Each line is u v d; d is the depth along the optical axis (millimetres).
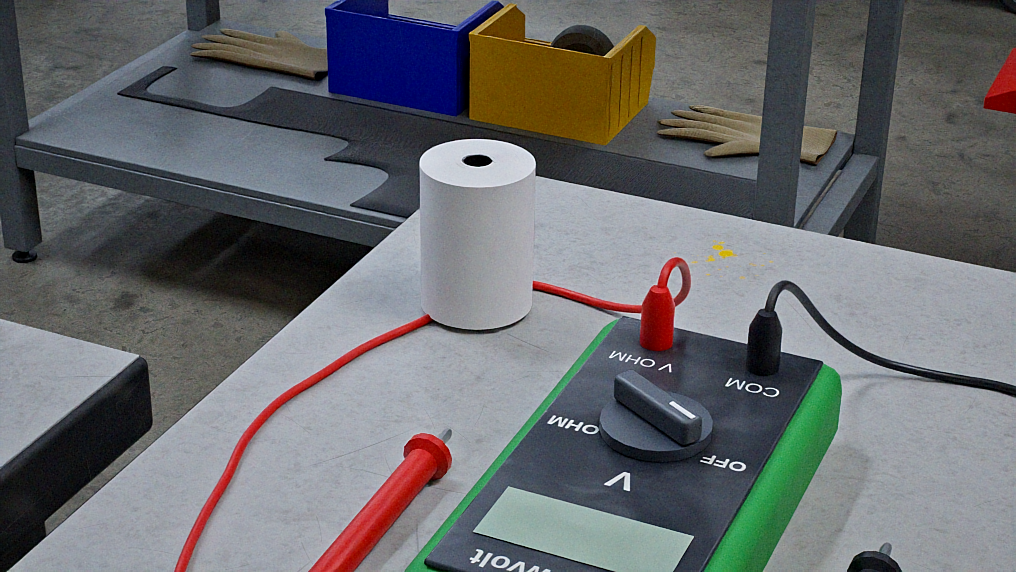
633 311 670
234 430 603
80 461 619
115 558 541
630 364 583
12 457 588
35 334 657
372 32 2612
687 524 507
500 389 629
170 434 600
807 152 2487
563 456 535
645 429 542
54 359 642
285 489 574
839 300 689
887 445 602
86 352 646
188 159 2470
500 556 492
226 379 632
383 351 650
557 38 2580
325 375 632
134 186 2470
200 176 2423
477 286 652
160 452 591
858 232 2609
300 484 576
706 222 746
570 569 488
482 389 629
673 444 535
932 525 562
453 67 2581
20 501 591
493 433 604
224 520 559
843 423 613
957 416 618
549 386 631
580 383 572
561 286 695
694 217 750
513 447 544
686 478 526
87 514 560
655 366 582
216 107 2623
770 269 711
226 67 2768
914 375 642
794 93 2011
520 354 650
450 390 628
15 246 2610
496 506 512
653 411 539
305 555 544
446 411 616
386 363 643
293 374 635
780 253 723
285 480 578
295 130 2562
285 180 2416
